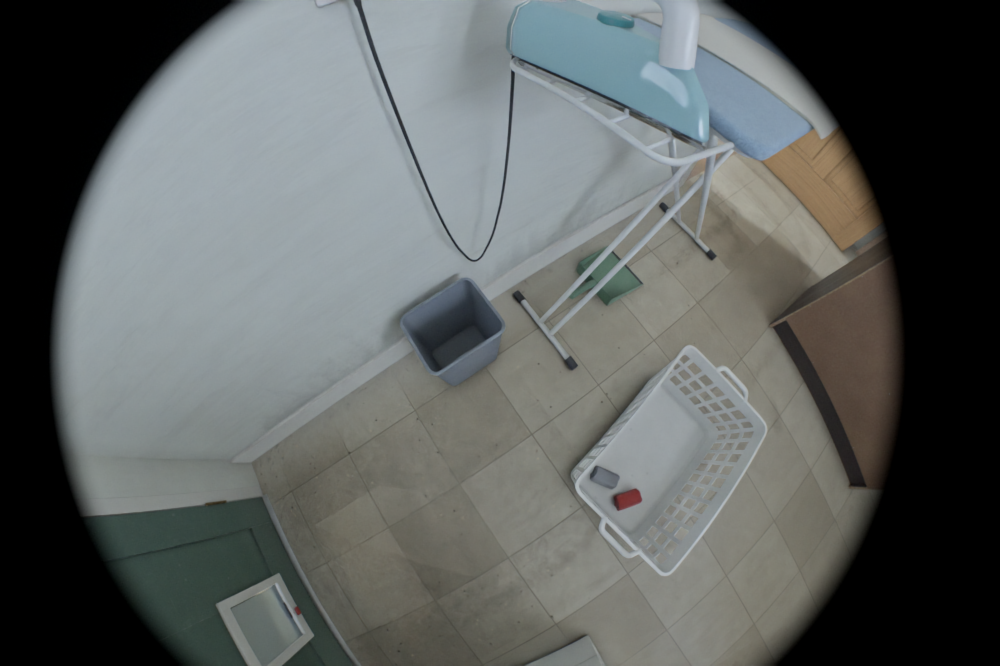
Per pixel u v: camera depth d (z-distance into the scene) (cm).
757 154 22.3
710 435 90.6
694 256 114.5
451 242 73.8
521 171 65.0
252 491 94.6
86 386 32.8
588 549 86.4
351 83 30.5
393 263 67.7
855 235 96.8
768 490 83.7
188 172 26.1
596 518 89.3
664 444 93.6
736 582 75.3
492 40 34.0
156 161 22.1
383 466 99.9
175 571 49.1
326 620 83.2
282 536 93.6
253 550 78.7
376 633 81.8
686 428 94.3
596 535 87.6
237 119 25.5
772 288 107.1
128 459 52.8
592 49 22.0
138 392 43.8
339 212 47.6
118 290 28.8
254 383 69.9
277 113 28.1
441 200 59.7
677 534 84.3
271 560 81.9
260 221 39.1
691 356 79.7
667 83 20.0
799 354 92.3
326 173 40.0
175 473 66.4
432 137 45.3
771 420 91.2
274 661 54.6
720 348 101.8
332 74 28.0
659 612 76.5
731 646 67.1
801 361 92.2
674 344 104.0
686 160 22.8
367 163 42.8
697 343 103.3
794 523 77.8
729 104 23.7
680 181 121.1
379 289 72.6
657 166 98.5
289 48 22.4
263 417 85.8
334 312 69.0
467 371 96.4
